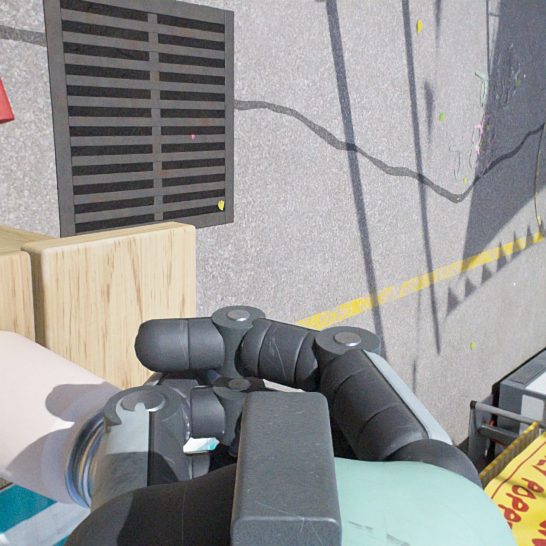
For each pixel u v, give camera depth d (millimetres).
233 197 1558
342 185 1905
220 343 193
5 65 1106
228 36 1467
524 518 2021
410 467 128
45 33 1148
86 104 1224
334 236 1916
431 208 2357
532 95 2888
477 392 2972
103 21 1227
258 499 92
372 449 147
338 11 1760
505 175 2818
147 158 1347
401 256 2246
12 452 262
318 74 1737
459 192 2509
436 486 123
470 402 2922
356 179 1957
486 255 2804
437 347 2582
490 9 2439
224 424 202
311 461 100
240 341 193
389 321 2253
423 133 2221
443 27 2202
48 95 1169
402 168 2151
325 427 108
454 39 2273
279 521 89
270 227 1685
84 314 359
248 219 1616
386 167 2074
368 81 1921
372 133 1982
